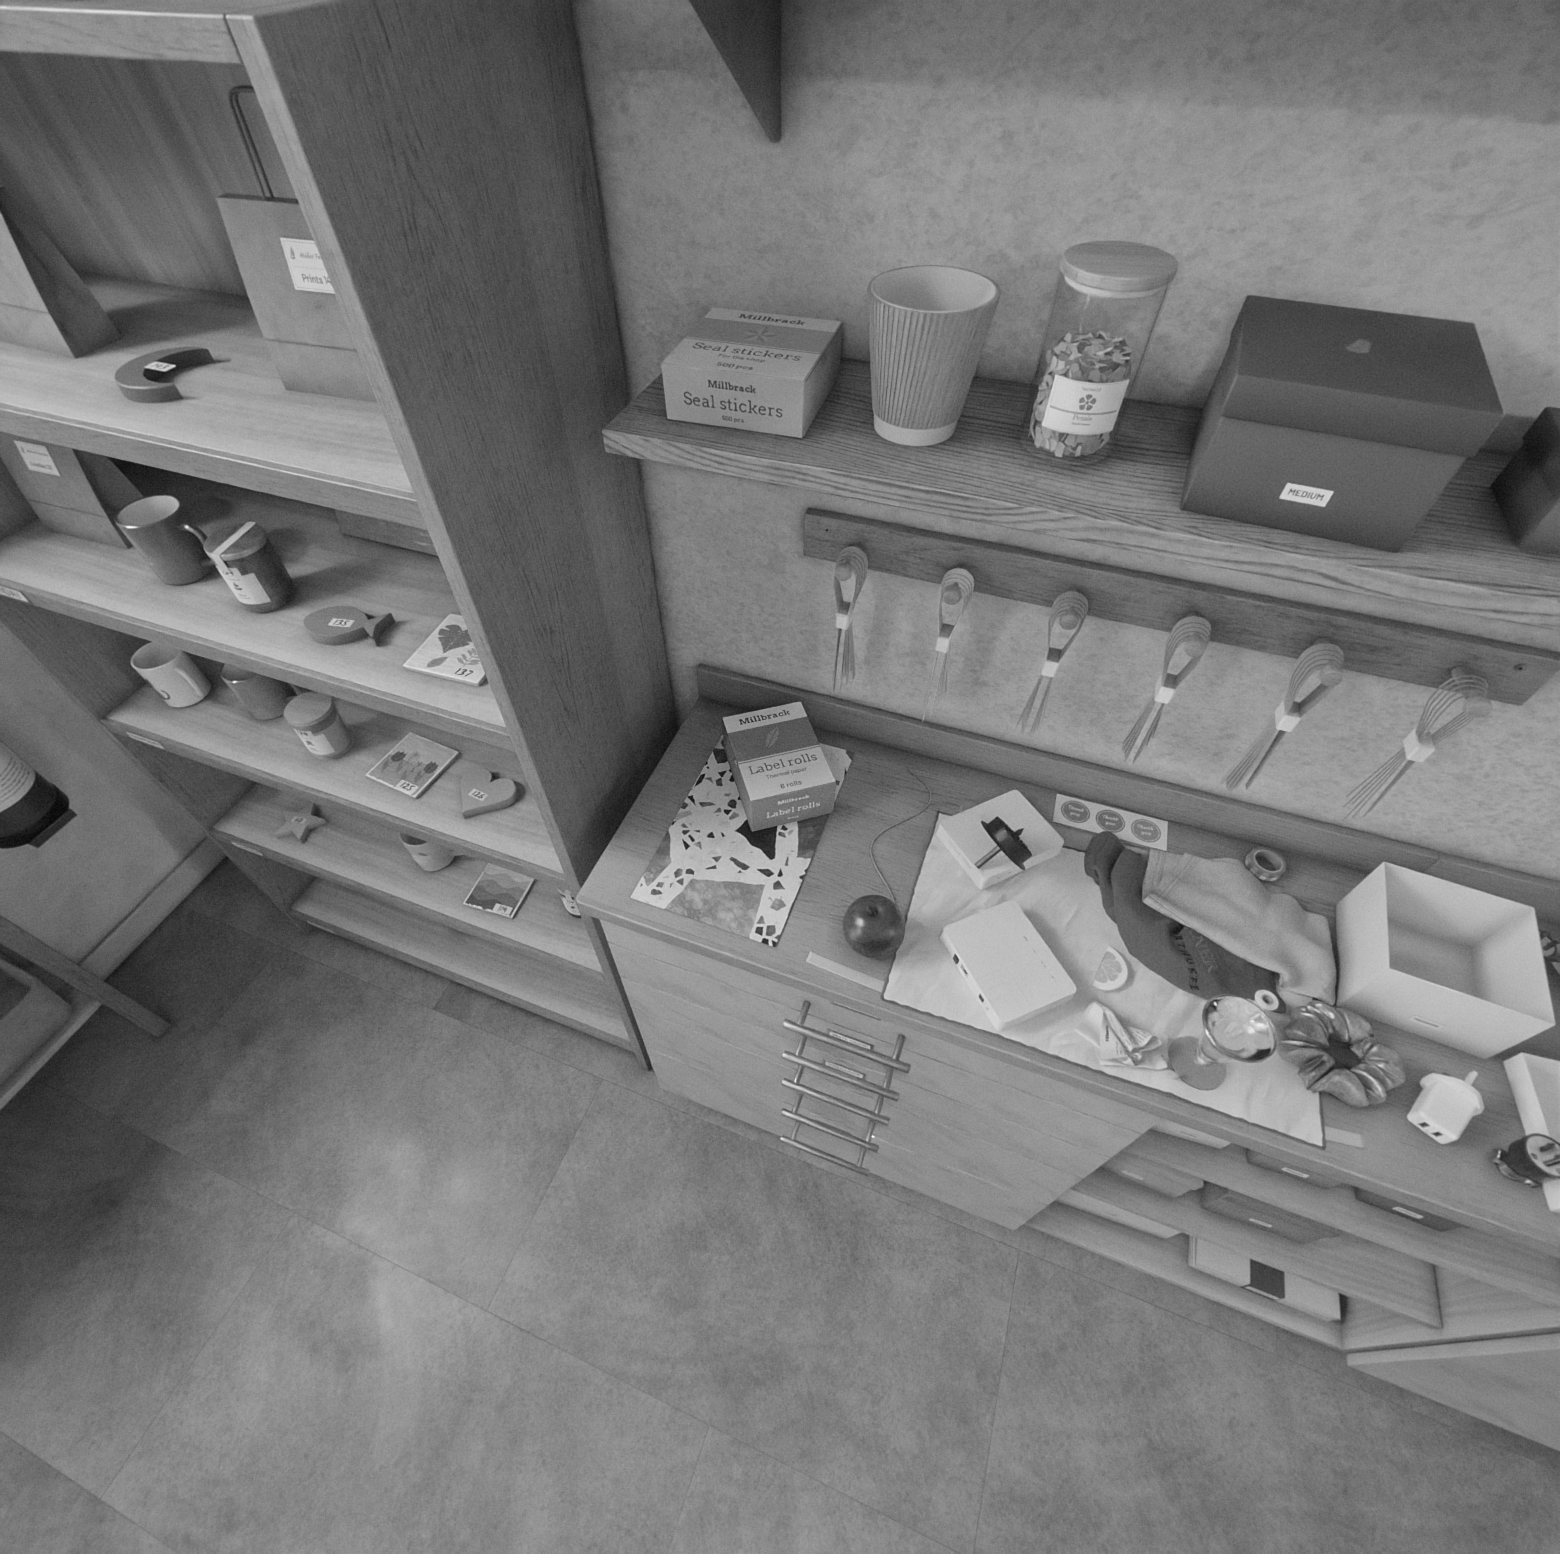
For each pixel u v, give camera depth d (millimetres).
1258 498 572
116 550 1151
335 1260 1531
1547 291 572
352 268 525
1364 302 613
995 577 891
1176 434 676
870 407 718
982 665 1013
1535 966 832
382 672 971
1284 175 577
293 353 774
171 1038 1825
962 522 876
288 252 707
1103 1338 1430
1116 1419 1356
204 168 871
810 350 681
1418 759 808
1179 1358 1409
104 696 1373
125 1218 1585
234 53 446
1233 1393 1376
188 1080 1761
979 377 753
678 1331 1448
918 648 1031
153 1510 1304
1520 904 869
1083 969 934
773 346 688
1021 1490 1300
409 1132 1682
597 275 781
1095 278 543
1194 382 695
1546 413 564
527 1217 1573
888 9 590
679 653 1211
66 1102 1735
